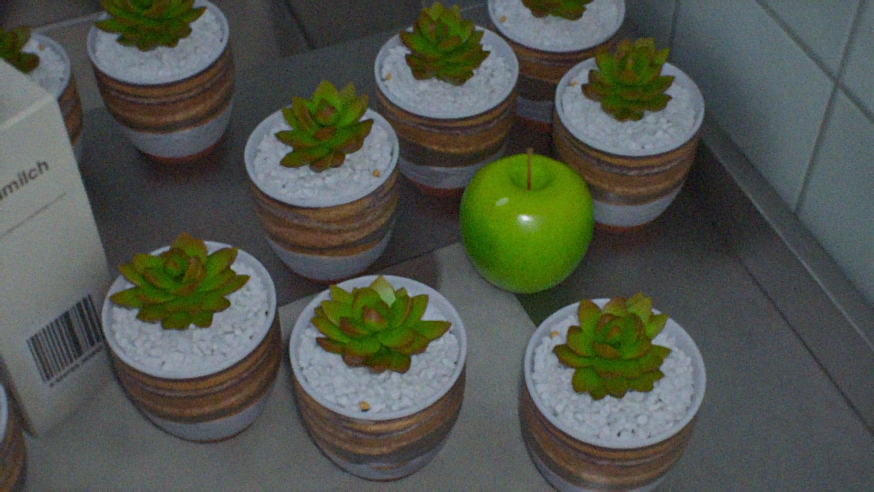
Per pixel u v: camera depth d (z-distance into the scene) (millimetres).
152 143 792
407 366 585
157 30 750
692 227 784
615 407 594
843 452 675
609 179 725
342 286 639
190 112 773
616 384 577
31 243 600
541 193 696
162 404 624
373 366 586
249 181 702
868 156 641
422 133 741
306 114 677
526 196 693
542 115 816
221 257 619
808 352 719
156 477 664
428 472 665
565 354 580
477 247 707
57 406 675
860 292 685
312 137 683
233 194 804
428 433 611
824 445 678
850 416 690
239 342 625
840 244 689
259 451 674
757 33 704
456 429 683
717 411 692
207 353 619
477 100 743
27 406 656
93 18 1392
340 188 690
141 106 763
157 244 776
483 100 740
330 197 687
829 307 686
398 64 758
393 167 697
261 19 1391
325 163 679
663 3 796
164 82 749
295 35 1372
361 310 589
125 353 620
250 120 850
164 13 758
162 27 746
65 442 678
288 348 720
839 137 660
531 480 661
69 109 756
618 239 777
